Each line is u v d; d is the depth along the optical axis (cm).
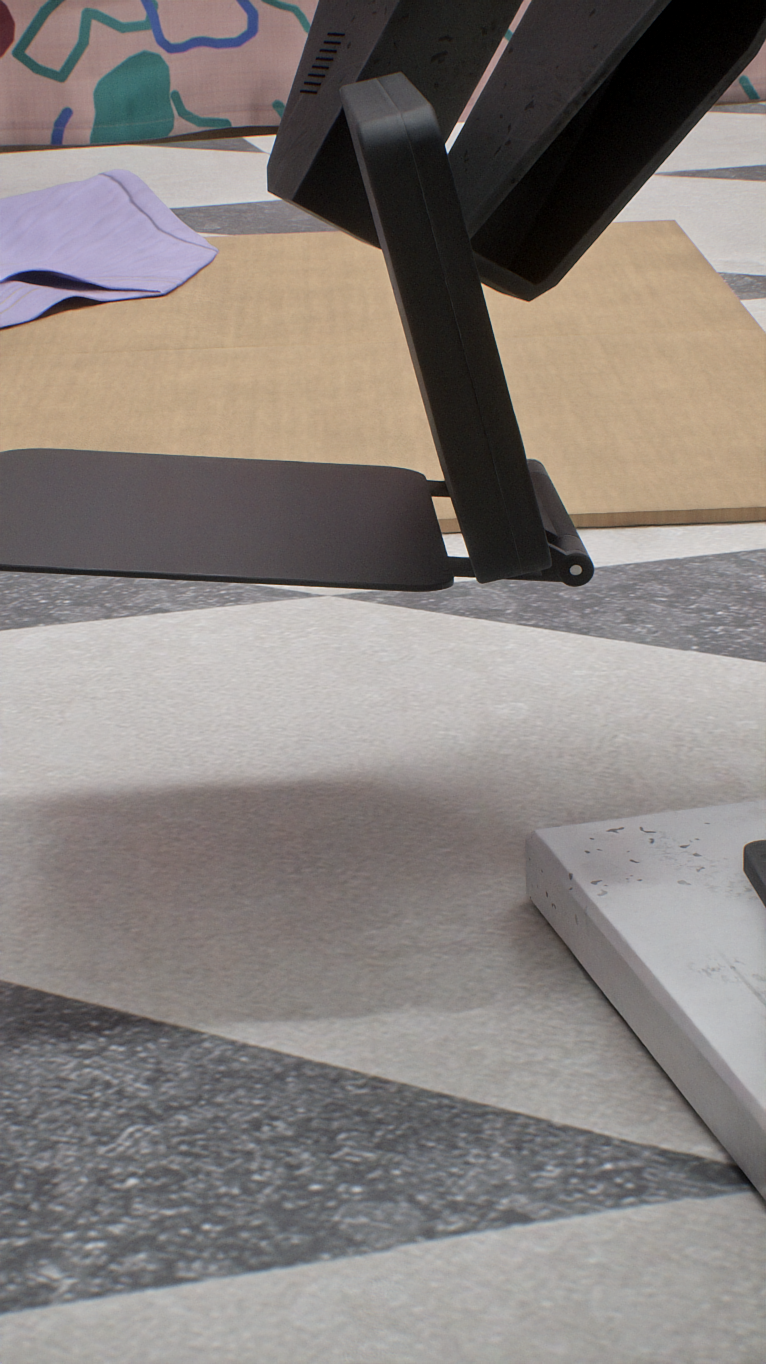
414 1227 35.5
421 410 76.9
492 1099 38.8
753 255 100.0
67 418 77.4
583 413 76.0
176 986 42.7
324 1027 41.2
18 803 50.3
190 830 48.8
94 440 74.8
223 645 58.7
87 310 92.2
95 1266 34.9
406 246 39.9
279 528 45.7
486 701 54.8
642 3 44.0
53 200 100.6
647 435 73.4
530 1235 35.3
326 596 61.9
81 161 128.2
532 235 47.6
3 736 53.8
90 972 43.3
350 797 50.1
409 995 42.1
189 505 47.0
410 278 40.1
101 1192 36.7
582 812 49.0
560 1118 38.2
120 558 42.8
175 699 55.5
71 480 48.5
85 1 131.2
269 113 137.8
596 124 47.4
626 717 53.7
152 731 53.8
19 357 85.4
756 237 103.5
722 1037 37.5
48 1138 38.1
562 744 52.3
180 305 92.5
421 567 43.5
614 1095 38.8
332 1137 37.9
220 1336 33.3
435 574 43.1
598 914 41.7
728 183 116.0
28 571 42.0
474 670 56.6
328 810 49.5
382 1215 35.9
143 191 102.2
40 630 60.1
